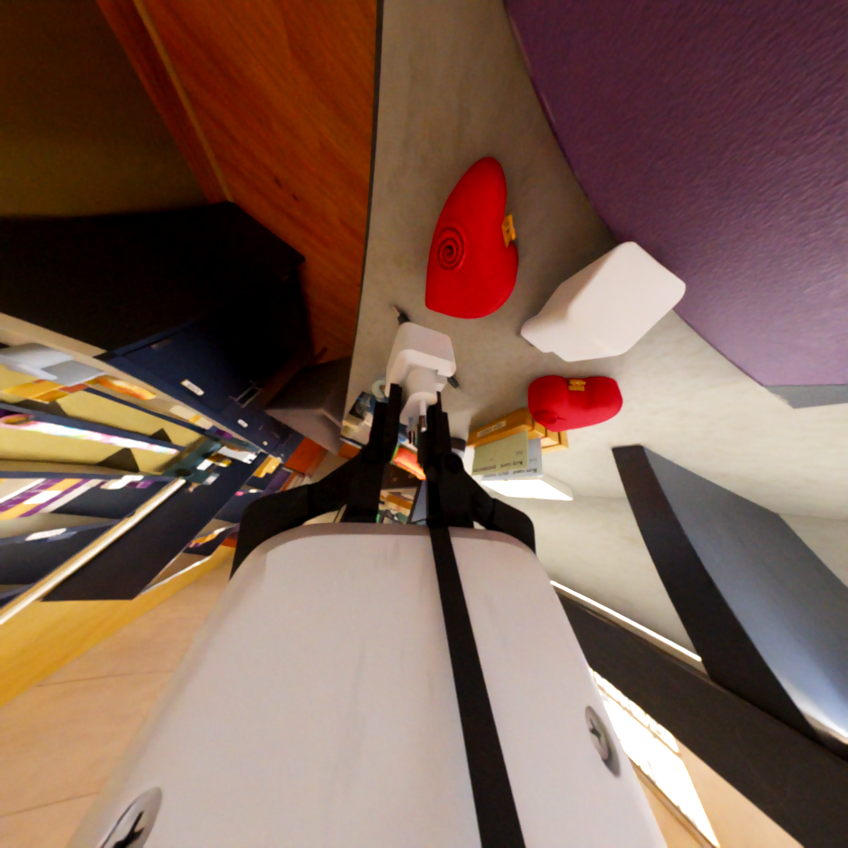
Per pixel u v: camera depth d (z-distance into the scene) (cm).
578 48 8.0
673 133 8.6
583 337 11.0
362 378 31.2
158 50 75.6
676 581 18.8
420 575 5.4
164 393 75.5
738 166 8.9
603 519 36.6
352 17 58.6
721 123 8.4
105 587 134.9
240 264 86.6
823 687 17.0
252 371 106.5
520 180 11.2
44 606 136.4
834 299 11.1
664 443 22.8
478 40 9.6
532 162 10.8
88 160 71.6
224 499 161.0
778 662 16.5
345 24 59.4
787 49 7.8
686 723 15.5
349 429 30.6
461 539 6.3
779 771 13.9
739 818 248.2
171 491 150.0
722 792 253.7
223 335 82.8
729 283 10.9
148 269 72.7
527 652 5.1
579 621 19.9
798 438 19.0
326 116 68.9
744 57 7.9
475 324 17.7
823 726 15.5
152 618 225.4
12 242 64.4
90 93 70.0
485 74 9.9
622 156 8.9
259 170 85.0
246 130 79.0
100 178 73.5
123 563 138.7
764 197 9.3
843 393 13.9
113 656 191.4
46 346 61.4
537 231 12.2
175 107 79.8
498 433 26.4
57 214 70.8
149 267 73.0
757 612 18.0
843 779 13.2
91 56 69.5
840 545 25.0
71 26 67.3
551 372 19.3
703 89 8.1
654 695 16.4
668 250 10.4
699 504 22.3
